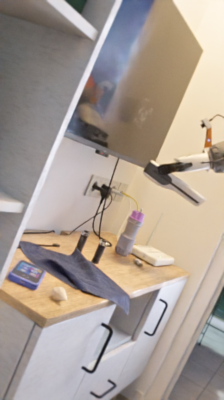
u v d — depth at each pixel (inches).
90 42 31.39
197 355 109.70
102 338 55.74
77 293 41.15
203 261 72.87
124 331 60.94
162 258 67.88
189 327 74.86
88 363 46.32
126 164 73.82
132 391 75.72
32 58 33.17
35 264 44.00
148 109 60.87
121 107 54.08
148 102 59.95
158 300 61.34
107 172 69.05
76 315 37.54
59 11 26.84
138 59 52.69
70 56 31.93
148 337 66.10
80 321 39.16
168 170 57.05
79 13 30.13
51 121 32.11
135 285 52.04
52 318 33.63
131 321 60.67
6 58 34.11
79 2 29.95
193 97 75.45
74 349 40.86
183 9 68.08
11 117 33.48
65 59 32.07
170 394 83.67
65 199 61.45
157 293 60.03
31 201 32.44
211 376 100.07
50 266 44.85
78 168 61.00
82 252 56.68
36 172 32.27
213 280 73.96
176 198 75.36
